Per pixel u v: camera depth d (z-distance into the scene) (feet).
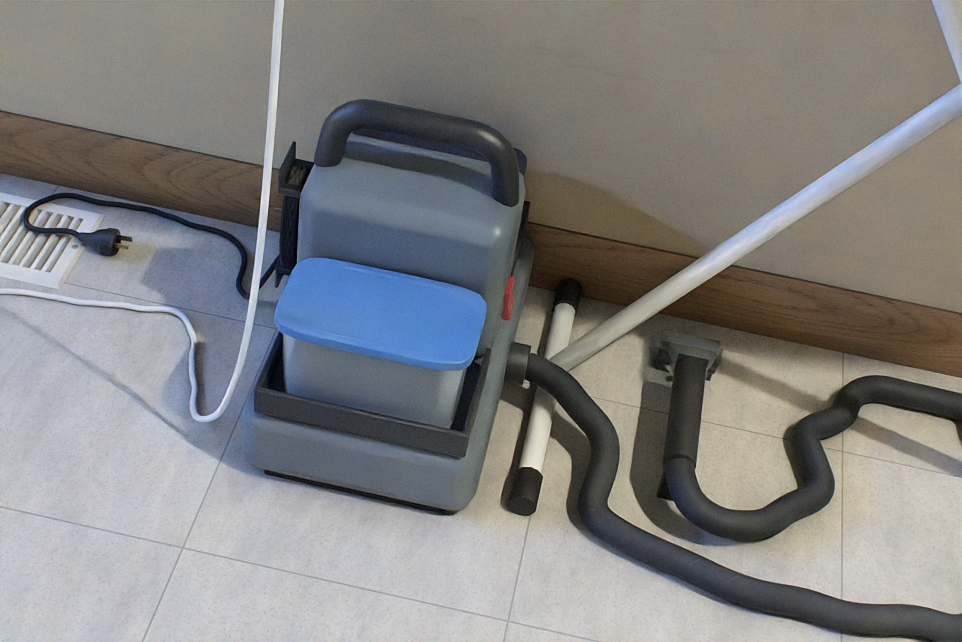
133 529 4.473
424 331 4.310
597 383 5.169
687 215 5.196
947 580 4.710
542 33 4.813
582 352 5.005
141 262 5.341
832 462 5.027
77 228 5.446
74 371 4.914
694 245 5.279
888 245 5.124
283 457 4.564
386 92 5.081
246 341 4.334
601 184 5.175
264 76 5.130
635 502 4.791
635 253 5.324
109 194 5.580
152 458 4.683
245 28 5.011
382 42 4.948
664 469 4.739
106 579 4.330
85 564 4.360
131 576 4.348
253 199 5.466
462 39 4.884
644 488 4.840
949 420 5.246
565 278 5.445
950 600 4.652
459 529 4.623
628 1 4.678
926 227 5.045
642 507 4.779
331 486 4.666
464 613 4.395
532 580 4.513
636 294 5.434
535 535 4.642
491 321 4.599
